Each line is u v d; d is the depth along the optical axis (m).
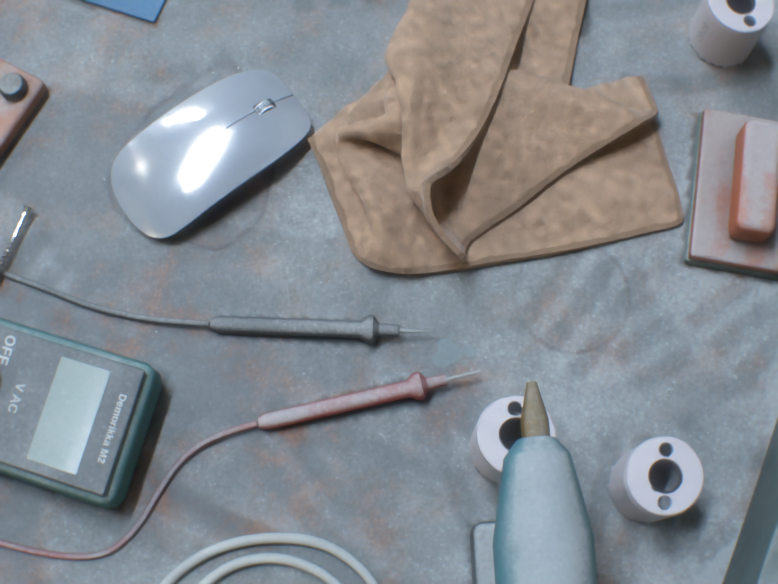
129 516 0.570
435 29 0.605
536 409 0.468
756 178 0.584
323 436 0.582
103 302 0.601
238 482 0.576
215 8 0.649
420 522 0.571
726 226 0.601
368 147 0.610
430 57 0.596
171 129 0.606
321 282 0.605
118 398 0.556
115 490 0.550
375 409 0.586
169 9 0.649
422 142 0.586
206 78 0.637
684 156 0.625
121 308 0.600
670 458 0.536
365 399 0.577
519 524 0.444
